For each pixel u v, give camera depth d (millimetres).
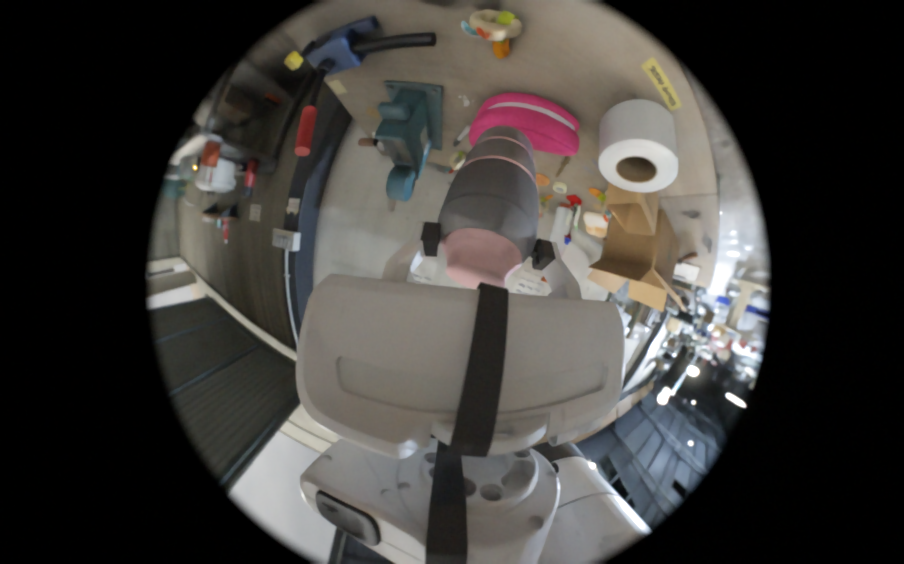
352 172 586
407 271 77
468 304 64
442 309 63
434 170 639
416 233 88
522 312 65
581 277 875
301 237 539
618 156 125
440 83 169
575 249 815
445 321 61
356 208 647
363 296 62
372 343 55
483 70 124
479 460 54
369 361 52
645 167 115
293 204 454
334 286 62
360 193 628
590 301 71
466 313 63
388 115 189
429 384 53
